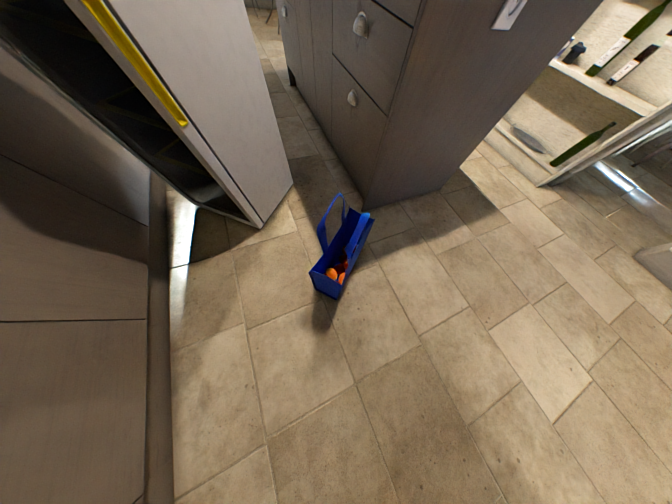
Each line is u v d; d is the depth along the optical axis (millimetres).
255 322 694
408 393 652
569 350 803
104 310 435
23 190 374
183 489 489
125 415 403
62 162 462
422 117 577
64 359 345
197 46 378
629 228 1249
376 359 689
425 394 657
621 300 961
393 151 665
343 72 683
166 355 600
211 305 701
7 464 257
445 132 690
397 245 939
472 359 732
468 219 1091
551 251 1058
